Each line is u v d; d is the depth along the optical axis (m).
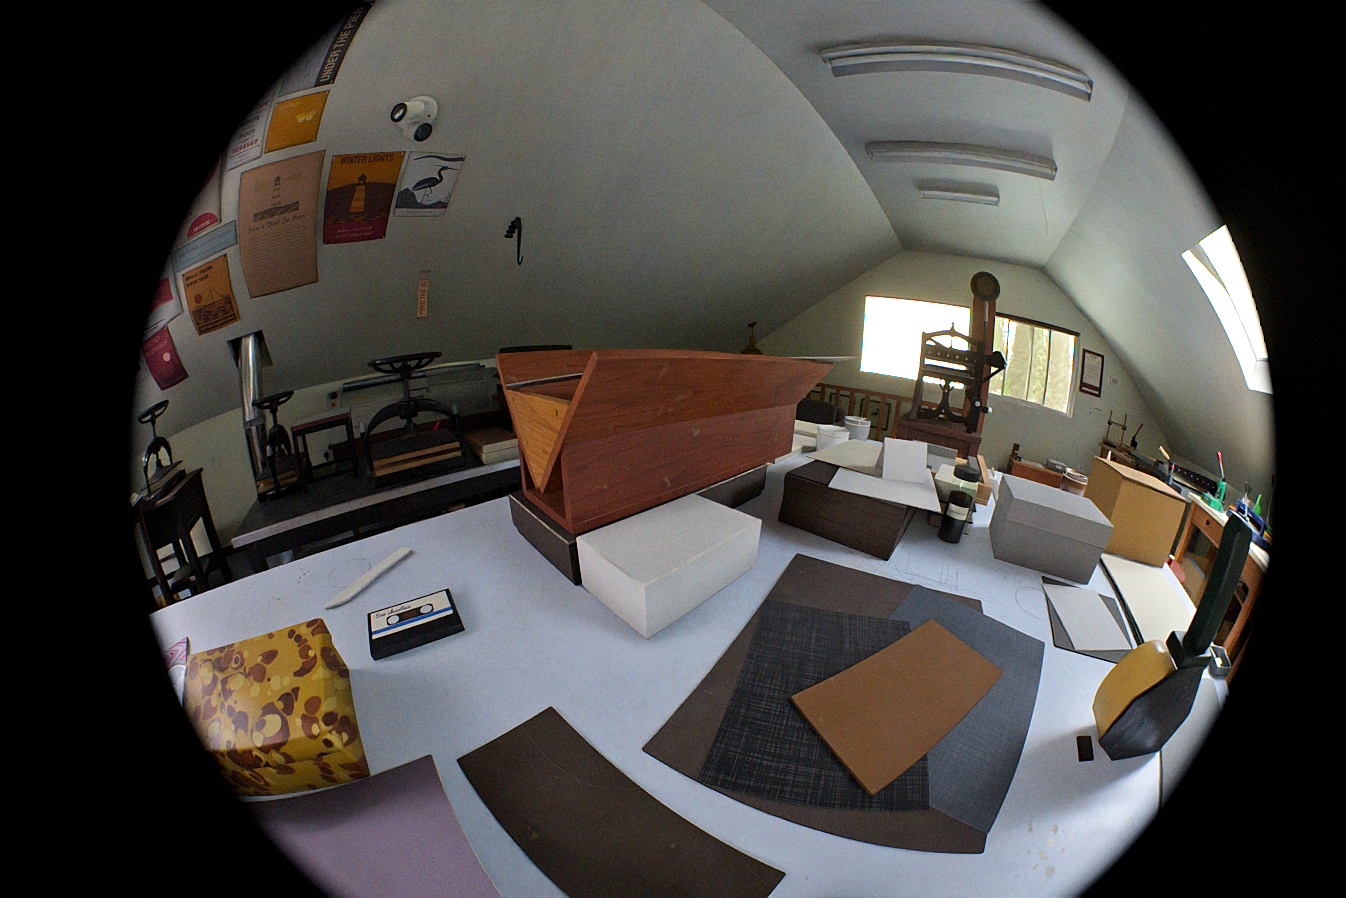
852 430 1.002
